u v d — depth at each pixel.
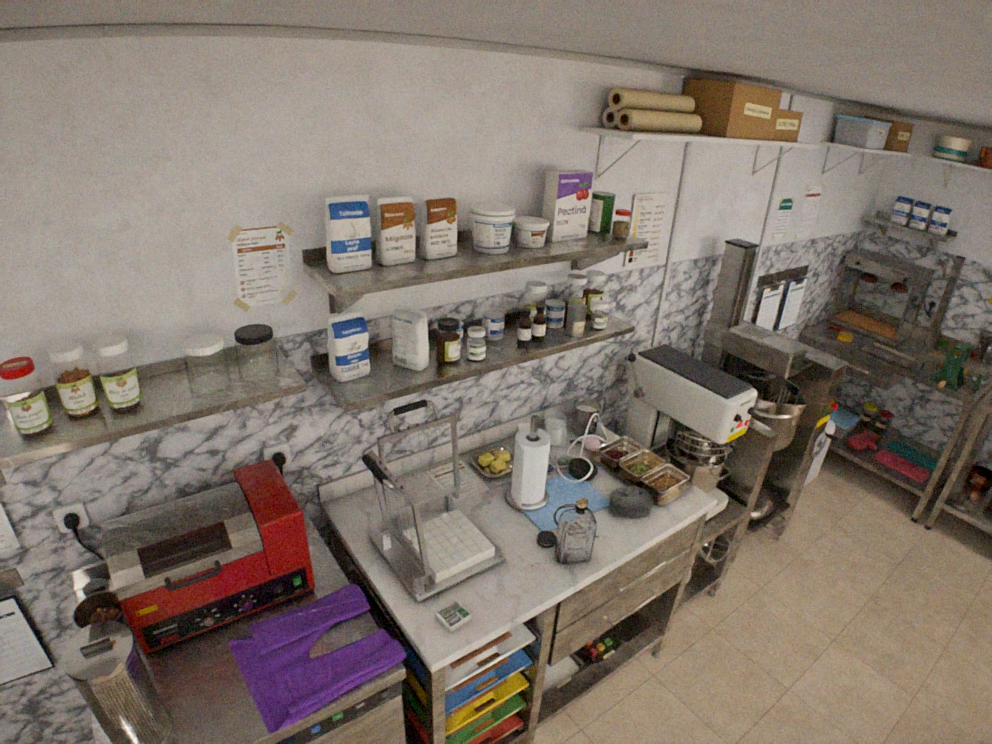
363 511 1.866
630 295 2.454
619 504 1.894
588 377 2.505
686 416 2.258
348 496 1.927
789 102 2.615
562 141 1.910
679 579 2.164
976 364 2.954
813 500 3.475
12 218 1.086
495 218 1.636
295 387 1.417
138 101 1.154
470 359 1.789
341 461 1.890
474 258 1.649
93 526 1.453
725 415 2.113
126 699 1.006
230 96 1.267
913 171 3.436
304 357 1.661
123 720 1.015
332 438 1.833
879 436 3.744
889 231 3.657
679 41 1.159
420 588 1.543
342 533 1.767
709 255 2.700
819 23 0.694
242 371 1.461
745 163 2.589
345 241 1.431
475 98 1.654
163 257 1.321
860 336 3.597
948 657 2.401
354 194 1.556
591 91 1.895
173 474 1.548
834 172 3.162
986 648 2.433
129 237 1.256
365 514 1.853
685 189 2.399
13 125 1.020
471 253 1.694
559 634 1.744
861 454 3.571
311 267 1.496
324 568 1.631
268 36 1.248
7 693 1.443
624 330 2.099
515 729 1.937
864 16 0.593
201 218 1.341
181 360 1.436
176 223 1.309
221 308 1.459
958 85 1.117
